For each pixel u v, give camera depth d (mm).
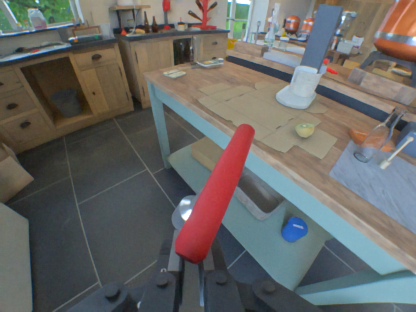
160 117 1049
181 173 1167
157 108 996
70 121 1670
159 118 1048
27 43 1347
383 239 260
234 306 50
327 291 455
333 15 559
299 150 435
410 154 432
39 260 819
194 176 1151
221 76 855
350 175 371
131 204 1143
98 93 1676
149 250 927
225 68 971
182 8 2149
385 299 304
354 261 873
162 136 1152
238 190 965
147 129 1816
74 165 1388
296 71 683
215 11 2480
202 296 70
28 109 1313
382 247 266
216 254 85
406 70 5496
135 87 2013
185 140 1690
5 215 756
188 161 1255
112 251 907
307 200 410
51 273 780
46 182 1235
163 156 1307
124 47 1728
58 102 1554
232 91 703
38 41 1398
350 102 717
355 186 346
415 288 250
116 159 1463
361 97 659
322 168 388
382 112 627
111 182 1275
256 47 984
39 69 1519
